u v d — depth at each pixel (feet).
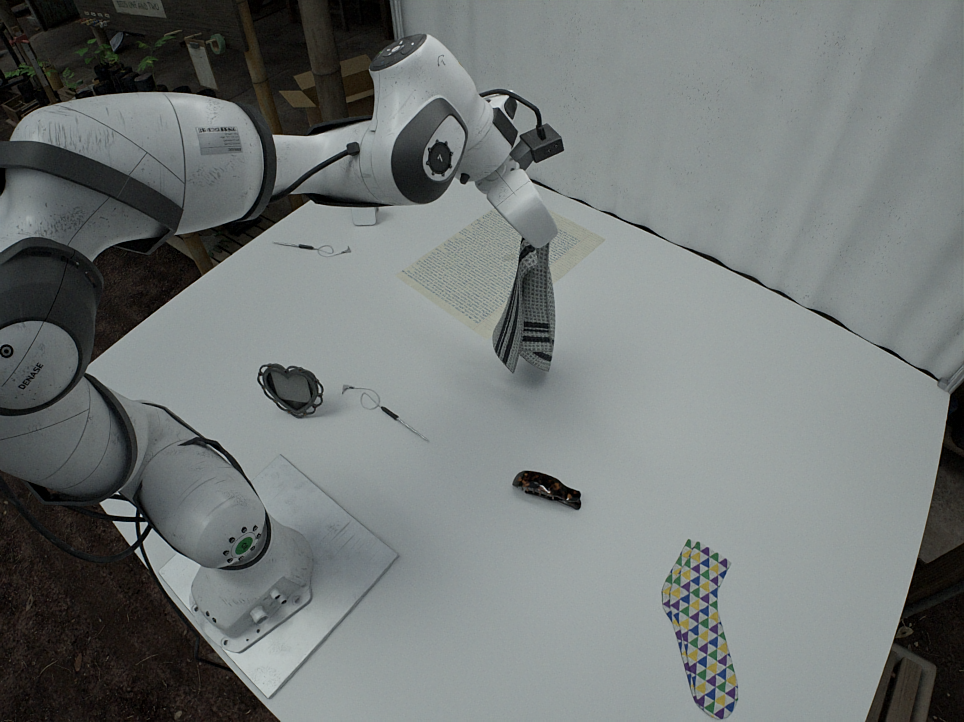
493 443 3.281
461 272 4.191
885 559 2.682
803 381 3.475
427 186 1.760
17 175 0.925
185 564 2.802
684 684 2.400
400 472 3.179
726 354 3.637
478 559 2.850
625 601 2.678
